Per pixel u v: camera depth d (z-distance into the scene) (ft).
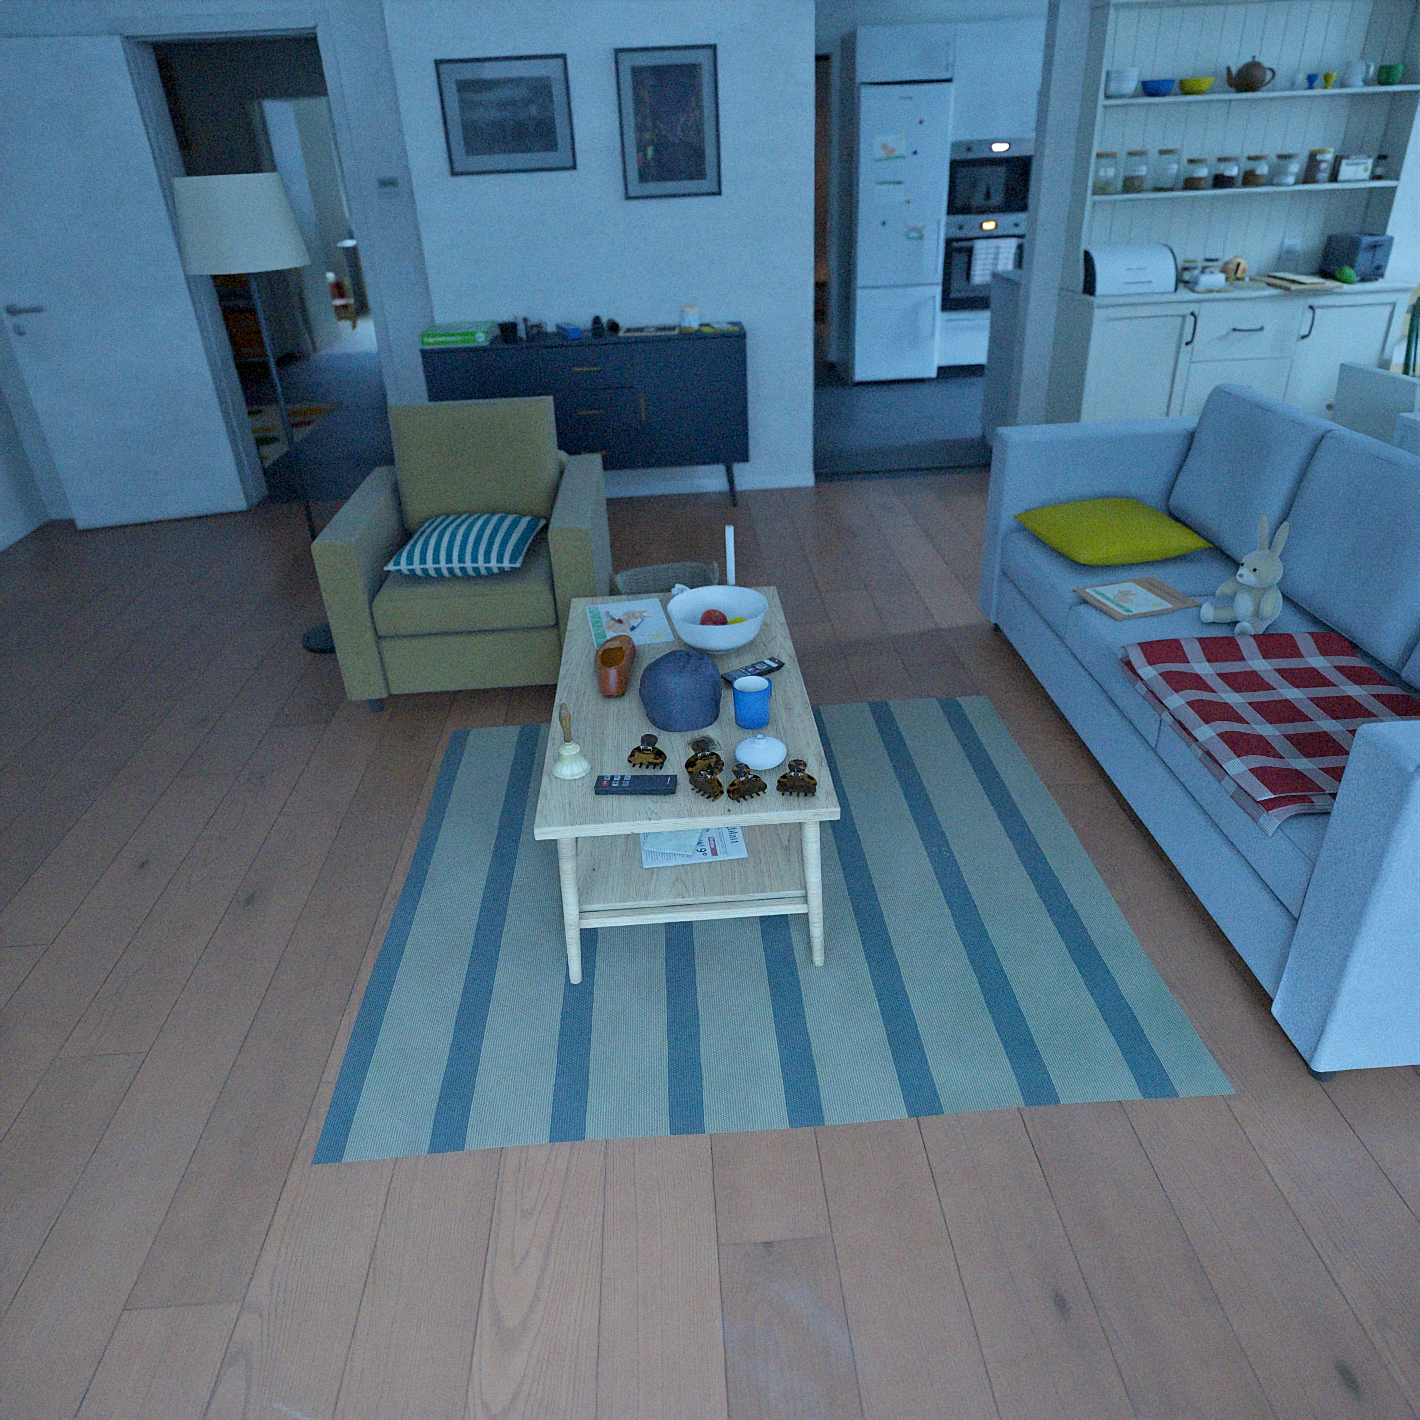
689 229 15.354
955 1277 5.272
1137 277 14.993
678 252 15.498
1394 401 9.945
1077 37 14.440
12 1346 5.169
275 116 29.225
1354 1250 5.306
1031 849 8.338
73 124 14.433
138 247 15.297
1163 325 15.007
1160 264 15.007
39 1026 7.103
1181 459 10.825
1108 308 14.824
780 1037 6.709
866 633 12.119
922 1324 5.071
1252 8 14.338
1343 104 14.980
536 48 14.146
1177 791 7.563
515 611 10.328
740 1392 4.832
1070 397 15.890
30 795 9.754
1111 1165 5.799
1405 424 9.283
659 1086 6.404
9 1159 6.153
